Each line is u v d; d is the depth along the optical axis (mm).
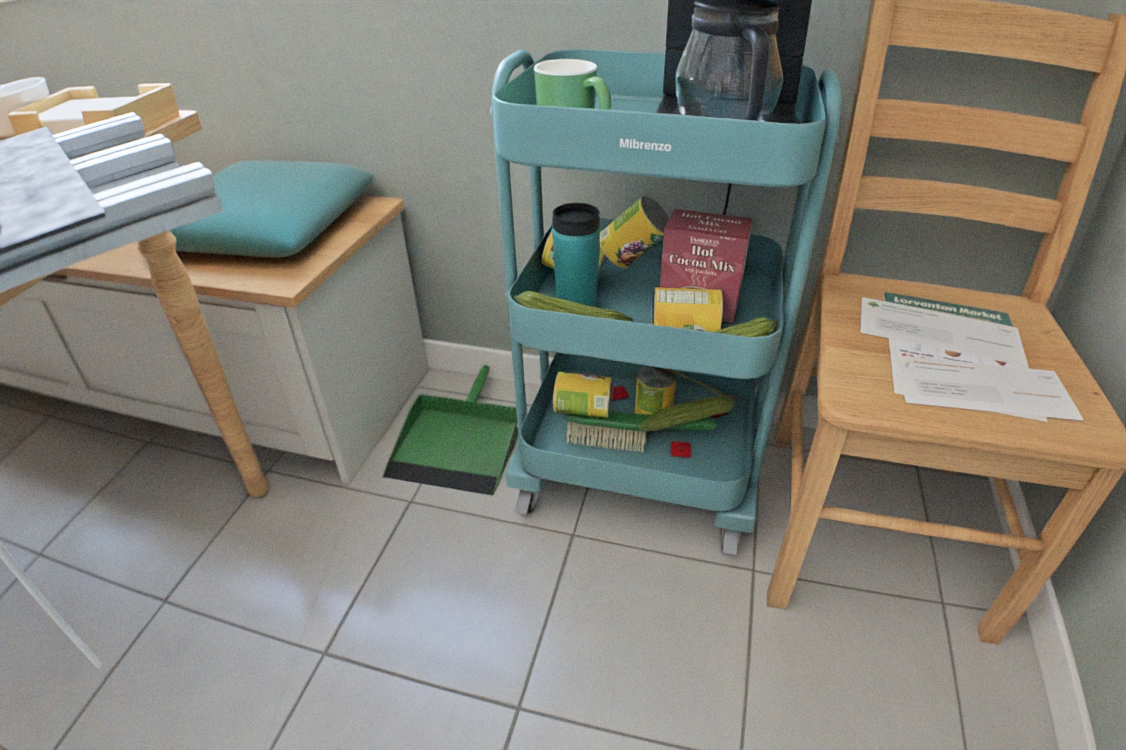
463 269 1437
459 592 1118
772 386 1017
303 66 1242
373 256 1284
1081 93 936
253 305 1082
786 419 1338
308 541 1203
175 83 1332
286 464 1363
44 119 806
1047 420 795
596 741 916
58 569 1131
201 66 1293
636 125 751
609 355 958
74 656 992
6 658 976
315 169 1239
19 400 1528
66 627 555
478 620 1075
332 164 1269
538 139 790
